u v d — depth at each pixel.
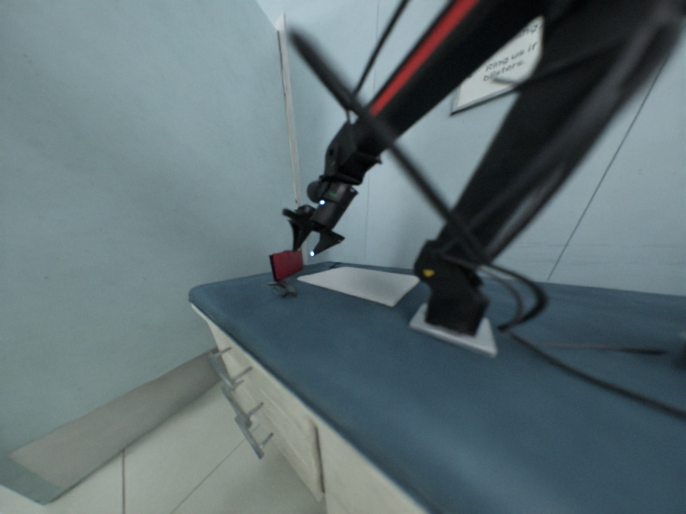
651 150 0.305
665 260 0.331
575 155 0.063
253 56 0.586
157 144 0.421
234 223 0.624
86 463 0.404
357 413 0.111
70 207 0.332
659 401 0.110
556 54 0.094
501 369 0.137
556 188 0.098
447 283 0.159
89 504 0.367
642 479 0.074
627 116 0.308
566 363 0.143
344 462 0.174
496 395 0.114
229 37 0.516
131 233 0.407
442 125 0.461
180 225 0.486
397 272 0.546
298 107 0.711
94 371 0.392
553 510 0.067
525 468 0.078
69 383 0.365
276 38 0.649
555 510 0.067
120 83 0.359
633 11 0.077
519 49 0.349
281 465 0.429
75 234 0.342
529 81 0.104
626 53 0.067
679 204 0.306
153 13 0.382
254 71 0.597
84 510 0.359
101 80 0.339
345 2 0.502
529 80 0.103
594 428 0.094
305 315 0.237
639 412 0.103
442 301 0.178
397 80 0.161
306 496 0.377
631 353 0.156
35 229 0.306
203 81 0.479
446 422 0.098
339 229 0.789
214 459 0.442
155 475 0.412
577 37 0.089
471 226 0.110
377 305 0.272
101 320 0.389
